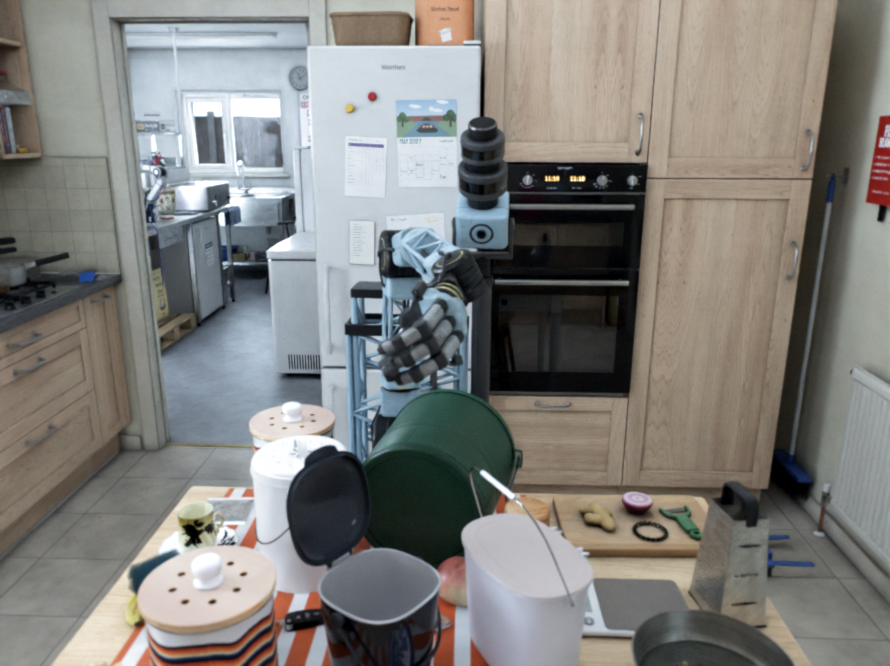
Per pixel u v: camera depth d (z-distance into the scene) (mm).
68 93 3173
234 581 961
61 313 2962
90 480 3308
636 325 2762
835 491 2734
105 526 2922
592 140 2588
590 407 2862
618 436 2891
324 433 1461
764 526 1167
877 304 2567
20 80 3144
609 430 2894
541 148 2596
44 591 2507
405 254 1565
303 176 5212
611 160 2597
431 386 1943
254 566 994
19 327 2684
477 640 1134
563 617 1007
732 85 2518
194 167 8280
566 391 2823
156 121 6026
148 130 5870
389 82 2462
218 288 6374
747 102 2532
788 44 2475
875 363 2575
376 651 985
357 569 1124
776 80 2508
